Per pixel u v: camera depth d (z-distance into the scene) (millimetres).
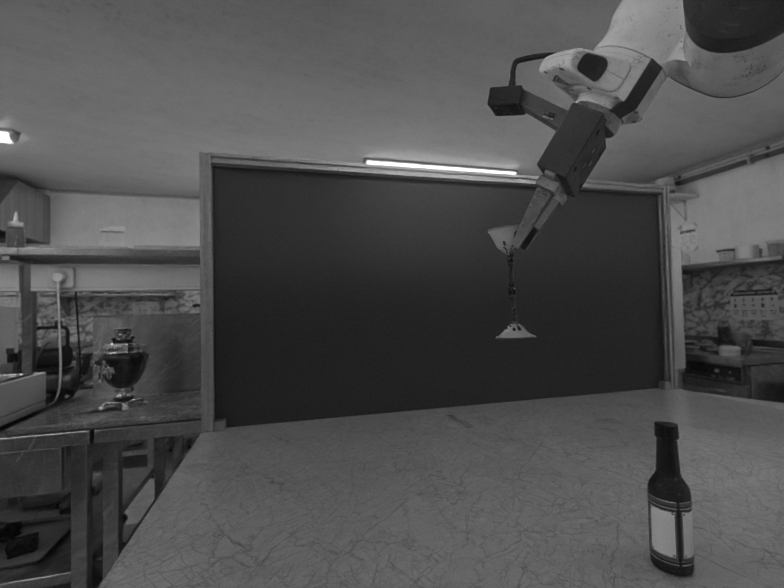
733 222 2960
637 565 507
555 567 507
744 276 2893
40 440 1135
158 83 1891
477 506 665
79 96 1990
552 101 2139
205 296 1116
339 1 1409
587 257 1474
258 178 1185
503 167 3154
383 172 1253
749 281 2862
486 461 854
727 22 336
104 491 1190
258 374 1167
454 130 2468
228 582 492
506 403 1351
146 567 524
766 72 398
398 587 477
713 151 2909
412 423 1143
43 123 2264
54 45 1608
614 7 1466
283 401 1182
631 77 436
